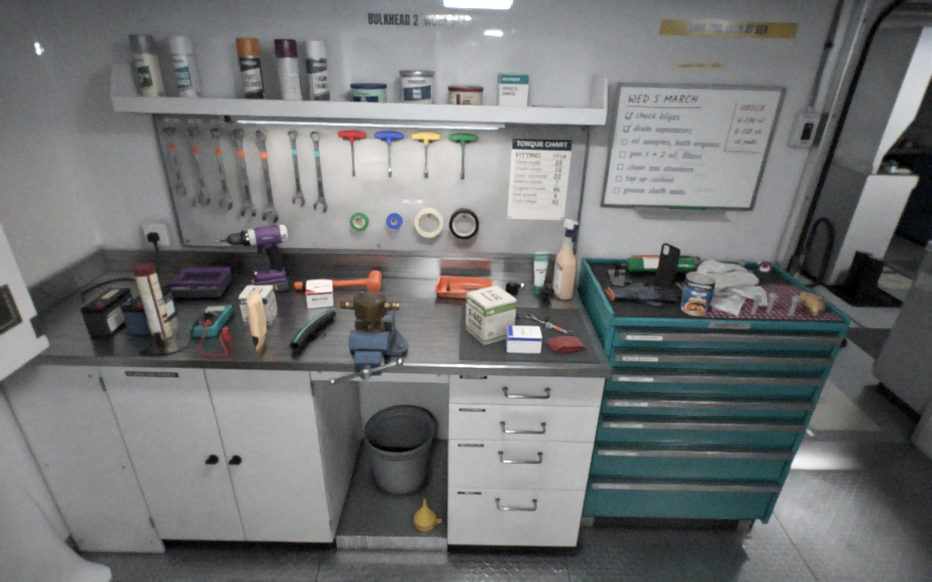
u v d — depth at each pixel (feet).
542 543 6.104
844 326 5.183
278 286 6.070
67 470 5.612
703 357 5.247
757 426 5.645
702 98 5.623
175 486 5.713
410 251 6.393
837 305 12.864
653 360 5.264
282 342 5.092
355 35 5.386
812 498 7.232
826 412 8.978
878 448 8.178
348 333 5.282
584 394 5.126
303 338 5.008
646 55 5.460
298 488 5.719
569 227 5.792
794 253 6.445
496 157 5.933
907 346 8.973
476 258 6.455
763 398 5.586
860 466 7.808
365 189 6.054
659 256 6.287
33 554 5.432
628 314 5.222
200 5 5.269
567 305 5.985
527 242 6.397
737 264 6.465
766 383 5.388
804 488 7.396
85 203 6.143
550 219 6.205
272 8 5.279
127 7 5.280
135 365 4.815
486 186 6.085
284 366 4.814
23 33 5.270
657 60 5.481
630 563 6.243
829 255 13.695
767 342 5.164
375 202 6.123
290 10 5.286
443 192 6.066
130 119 5.772
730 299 5.478
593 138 5.843
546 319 5.562
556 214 6.177
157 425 5.325
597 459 6.018
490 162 5.907
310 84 5.266
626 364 5.422
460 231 6.281
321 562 6.153
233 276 6.483
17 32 5.210
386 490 6.810
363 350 4.417
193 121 5.718
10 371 4.164
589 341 5.240
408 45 5.426
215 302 5.830
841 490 7.379
